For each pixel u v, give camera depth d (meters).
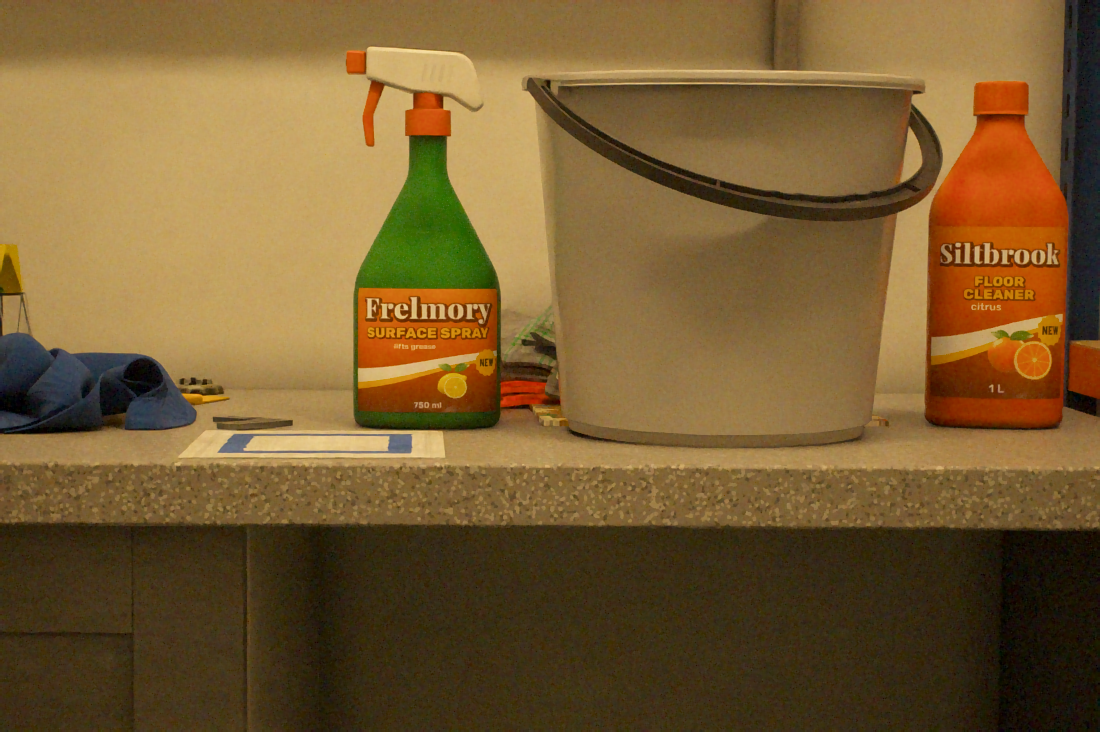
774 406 1.351
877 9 1.794
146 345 1.808
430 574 1.828
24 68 1.787
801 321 1.345
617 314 1.361
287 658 1.557
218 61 1.789
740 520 1.260
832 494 1.260
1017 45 1.799
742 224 1.322
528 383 1.650
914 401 1.730
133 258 1.801
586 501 1.258
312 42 1.789
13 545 1.295
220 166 1.796
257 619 1.363
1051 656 1.666
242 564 1.298
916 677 1.843
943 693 1.845
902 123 1.383
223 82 1.790
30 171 1.794
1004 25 1.797
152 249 1.801
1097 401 1.825
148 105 1.791
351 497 1.255
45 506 1.253
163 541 1.296
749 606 1.835
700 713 1.842
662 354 1.349
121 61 1.787
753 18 1.793
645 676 1.839
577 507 1.258
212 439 1.369
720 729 1.844
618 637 1.836
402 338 1.451
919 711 1.846
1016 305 1.483
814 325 1.350
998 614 1.840
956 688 1.844
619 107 1.331
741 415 1.348
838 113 1.325
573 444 1.368
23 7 1.782
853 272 1.361
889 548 1.833
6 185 1.795
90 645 1.308
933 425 1.520
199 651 1.302
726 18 1.793
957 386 1.497
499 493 1.256
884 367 1.820
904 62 1.798
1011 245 1.480
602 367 1.379
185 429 1.447
